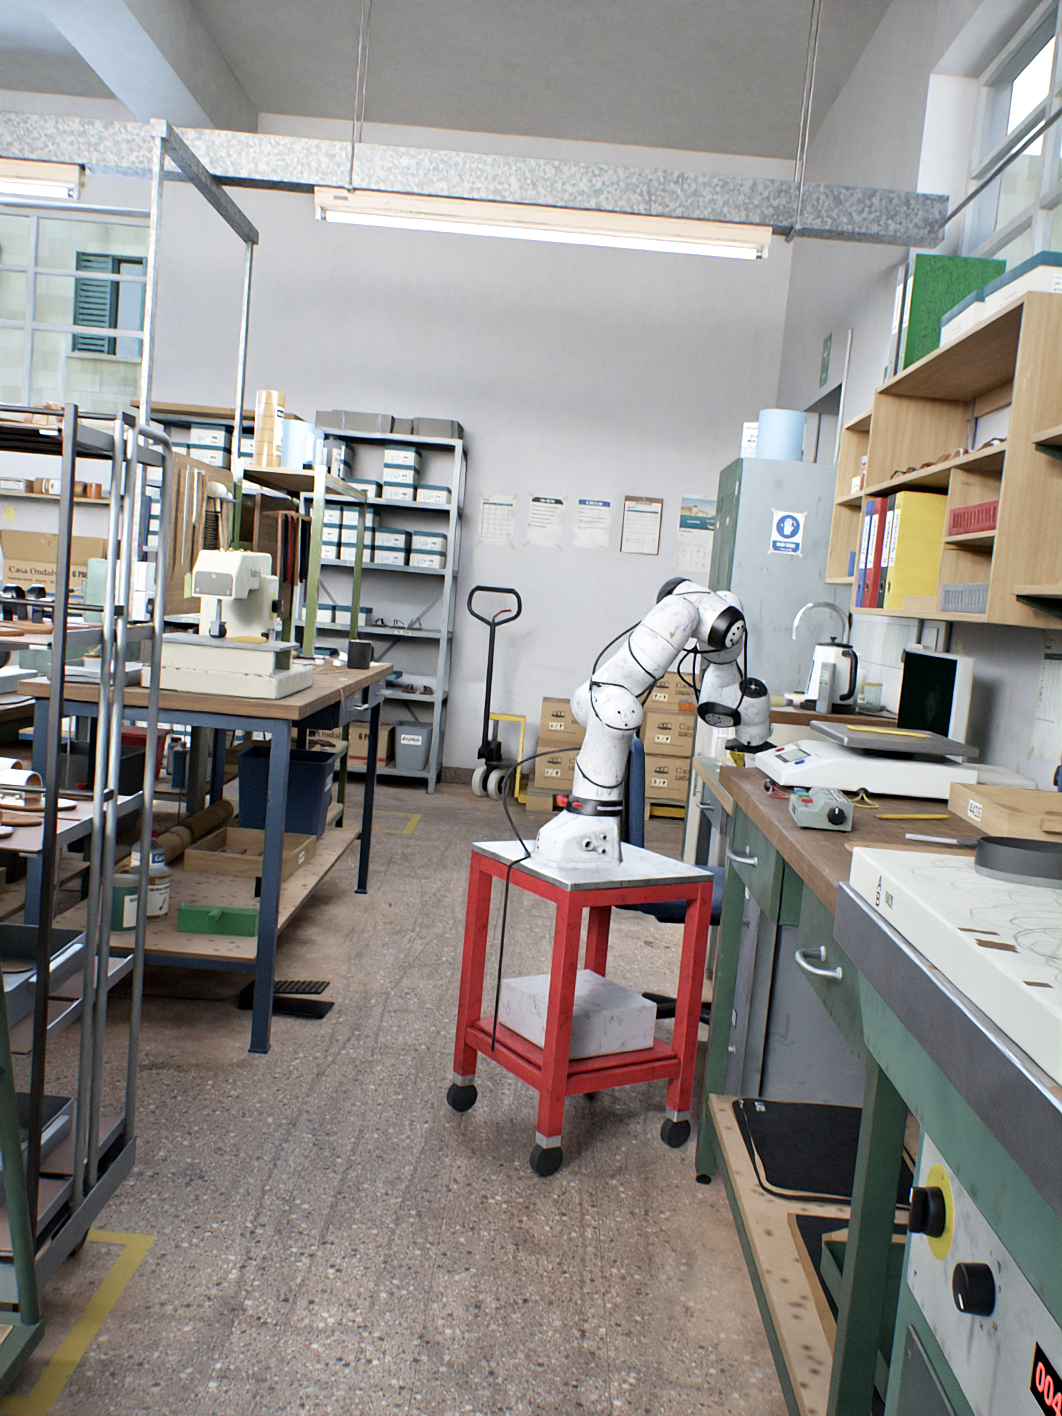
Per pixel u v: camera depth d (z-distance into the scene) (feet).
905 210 14.052
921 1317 3.844
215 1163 8.494
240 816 14.826
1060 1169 2.370
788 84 20.820
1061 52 12.736
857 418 14.074
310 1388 6.246
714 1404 6.405
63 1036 10.467
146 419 12.803
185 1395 6.110
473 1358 6.607
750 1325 7.141
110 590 6.118
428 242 24.508
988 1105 2.754
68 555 5.536
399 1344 6.670
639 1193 8.609
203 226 24.526
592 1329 6.964
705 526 24.942
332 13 19.699
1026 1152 2.531
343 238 24.519
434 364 24.740
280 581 18.760
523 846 9.062
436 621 25.245
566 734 24.023
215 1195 8.065
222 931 10.986
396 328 24.679
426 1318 6.927
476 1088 9.716
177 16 19.214
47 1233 6.447
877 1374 5.429
